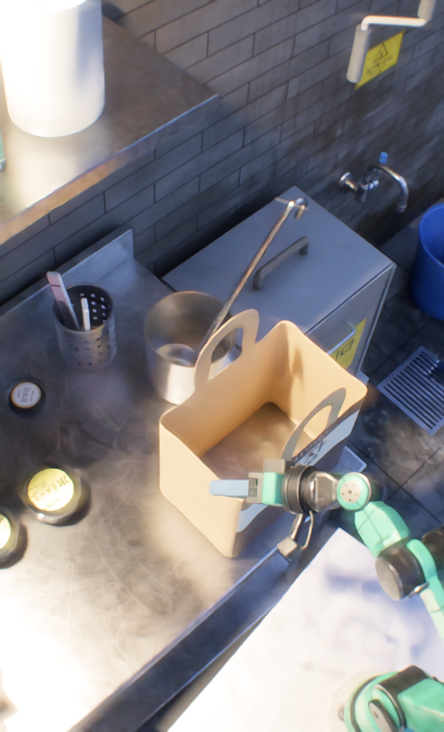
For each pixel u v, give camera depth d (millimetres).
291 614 1291
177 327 1567
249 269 1400
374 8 1773
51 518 1354
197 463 1211
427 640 1278
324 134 2013
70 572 1345
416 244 2860
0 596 1315
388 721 994
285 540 960
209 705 1211
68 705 1232
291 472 976
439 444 2468
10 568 1341
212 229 1934
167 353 1542
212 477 1201
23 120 1039
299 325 1753
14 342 1563
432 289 2587
